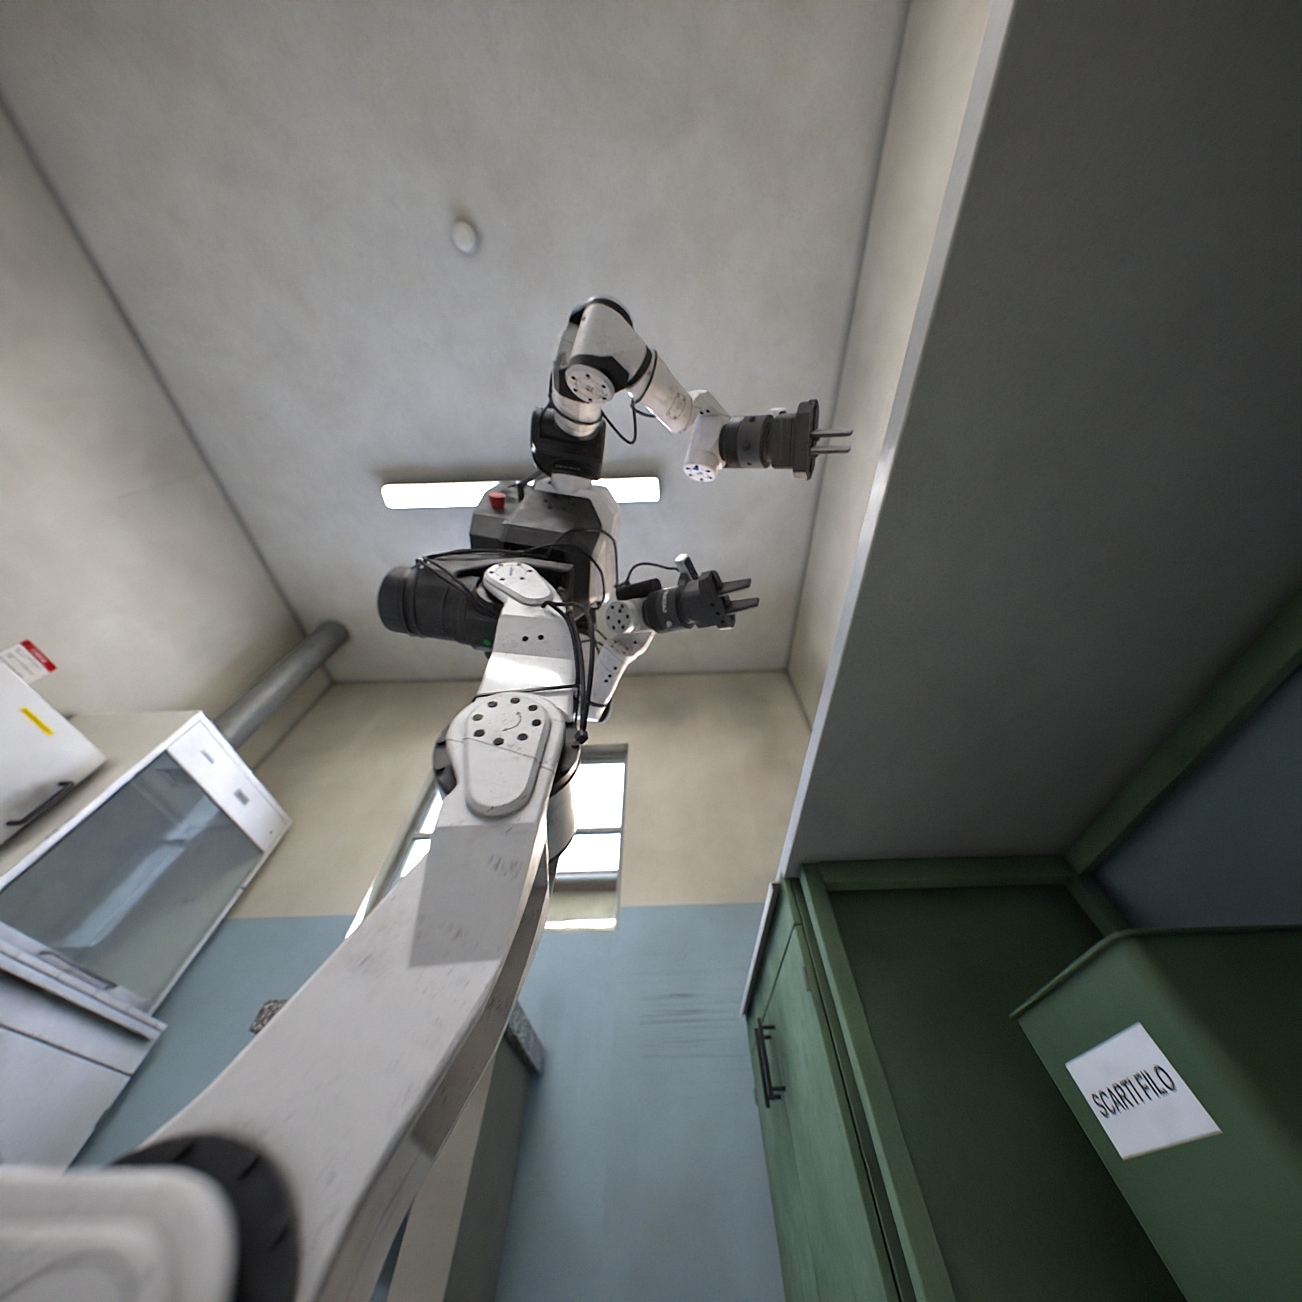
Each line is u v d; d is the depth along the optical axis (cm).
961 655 70.0
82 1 160.9
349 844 231.6
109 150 181.8
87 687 195.1
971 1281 61.6
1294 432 52.2
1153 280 43.9
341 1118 24.4
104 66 169.4
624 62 171.4
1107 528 58.5
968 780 87.7
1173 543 59.9
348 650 324.7
